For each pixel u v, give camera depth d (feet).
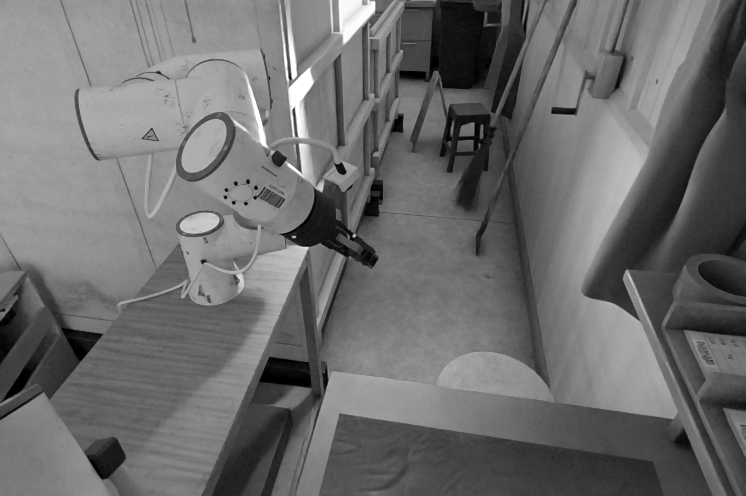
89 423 3.096
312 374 5.719
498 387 4.048
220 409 3.171
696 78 2.266
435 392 3.050
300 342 6.052
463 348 7.164
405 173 11.878
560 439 2.772
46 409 0.554
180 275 4.337
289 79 4.306
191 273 3.918
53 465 0.515
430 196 10.923
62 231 5.638
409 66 17.748
